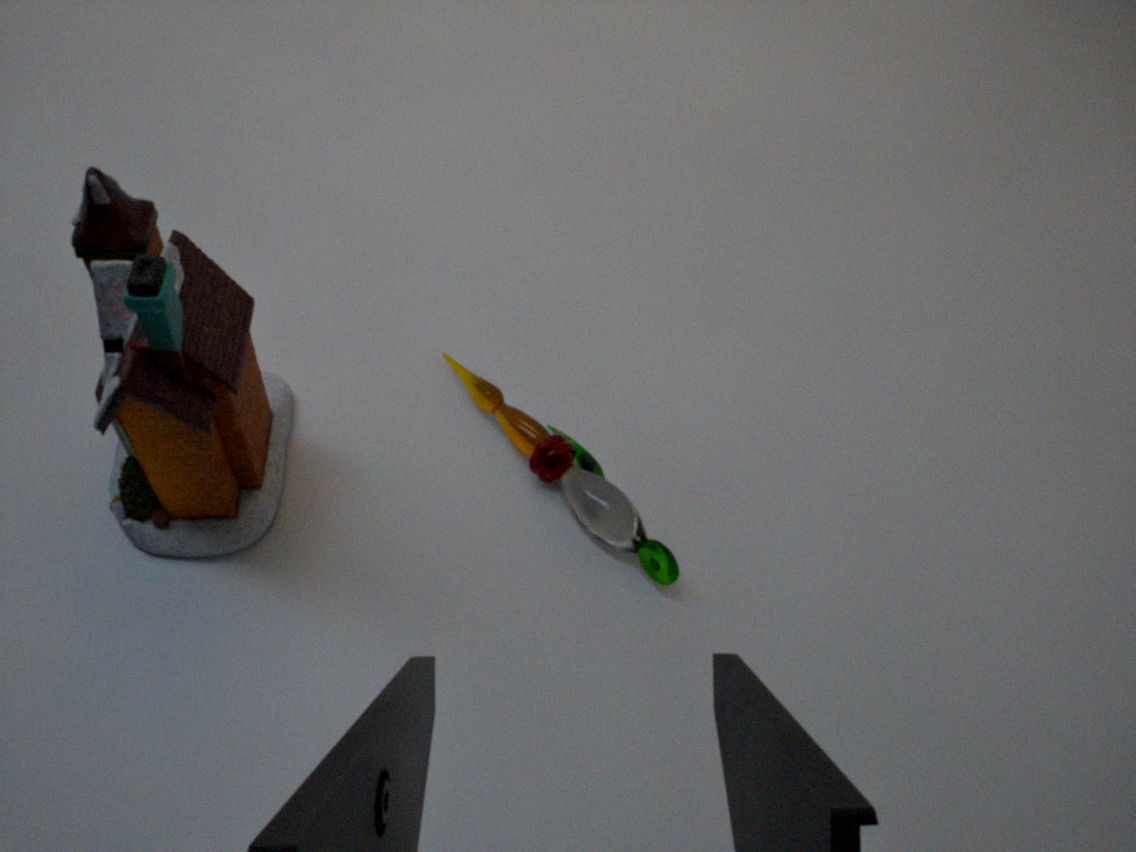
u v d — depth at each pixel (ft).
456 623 0.978
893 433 1.223
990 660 1.020
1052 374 1.333
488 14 1.821
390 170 1.463
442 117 1.573
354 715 0.903
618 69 1.740
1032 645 1.038
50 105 1.477
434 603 0.990
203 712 0.888
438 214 1.406
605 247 1.400
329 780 0.309
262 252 1.310
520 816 0.860
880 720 0.961
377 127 1.534
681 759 0.911
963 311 1.400
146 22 1.668
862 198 1.560
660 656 0.980
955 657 1.018
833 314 1.361
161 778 0.844
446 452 1.121
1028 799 0.923
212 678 0.910
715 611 1.022
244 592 0.973
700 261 1.405
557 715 0.926
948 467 1.195
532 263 1.358
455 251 1.356
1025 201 1.613
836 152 1.642
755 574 1.059
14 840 0.796
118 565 0.976
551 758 0.898
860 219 1.521
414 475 1.094
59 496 1.021
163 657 0.918
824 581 1.063
